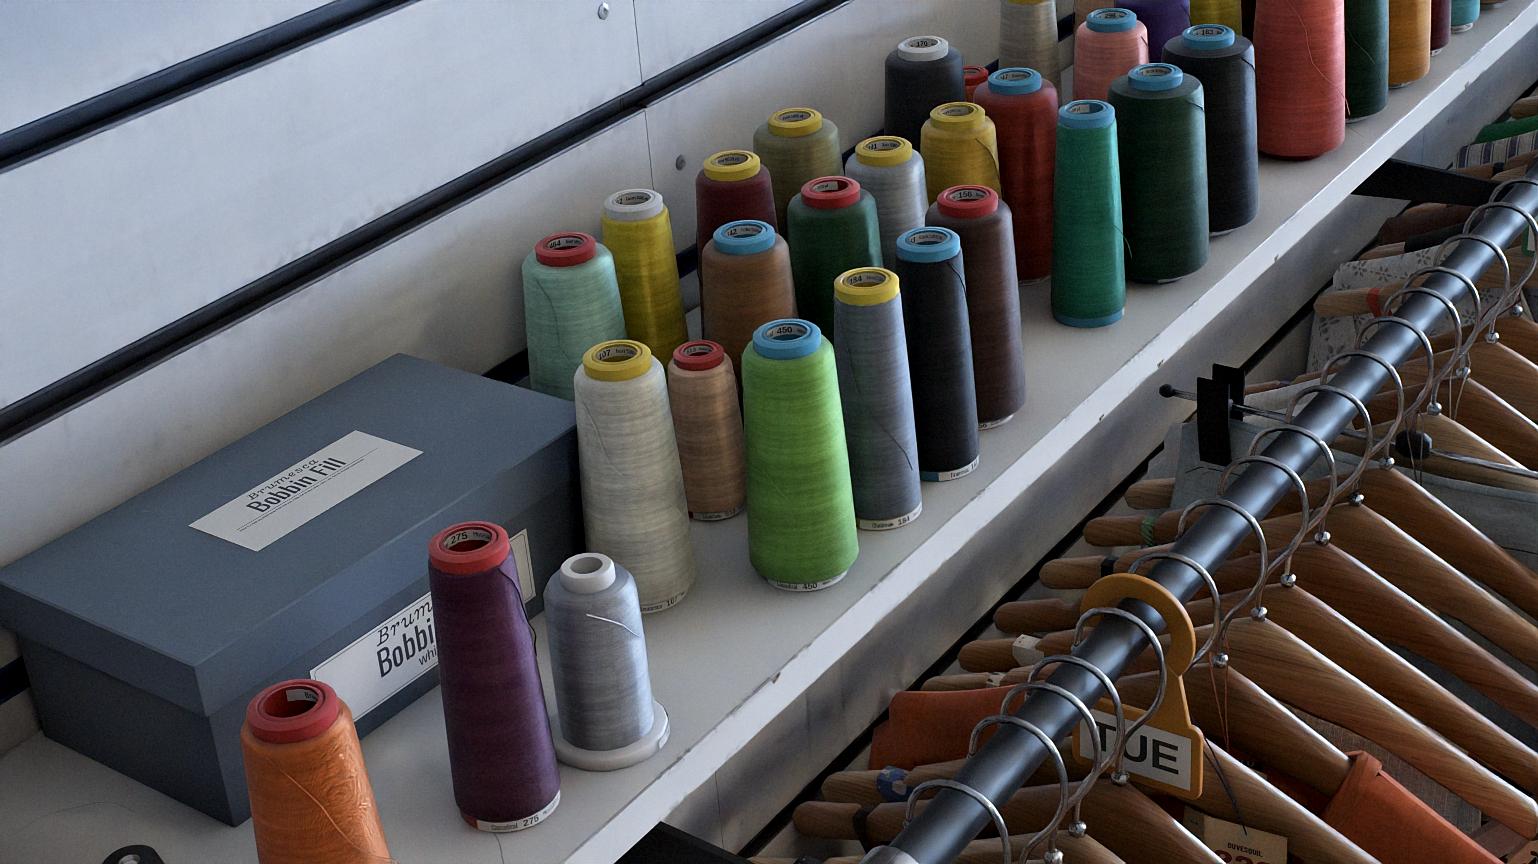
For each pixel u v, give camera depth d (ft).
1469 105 7.444
